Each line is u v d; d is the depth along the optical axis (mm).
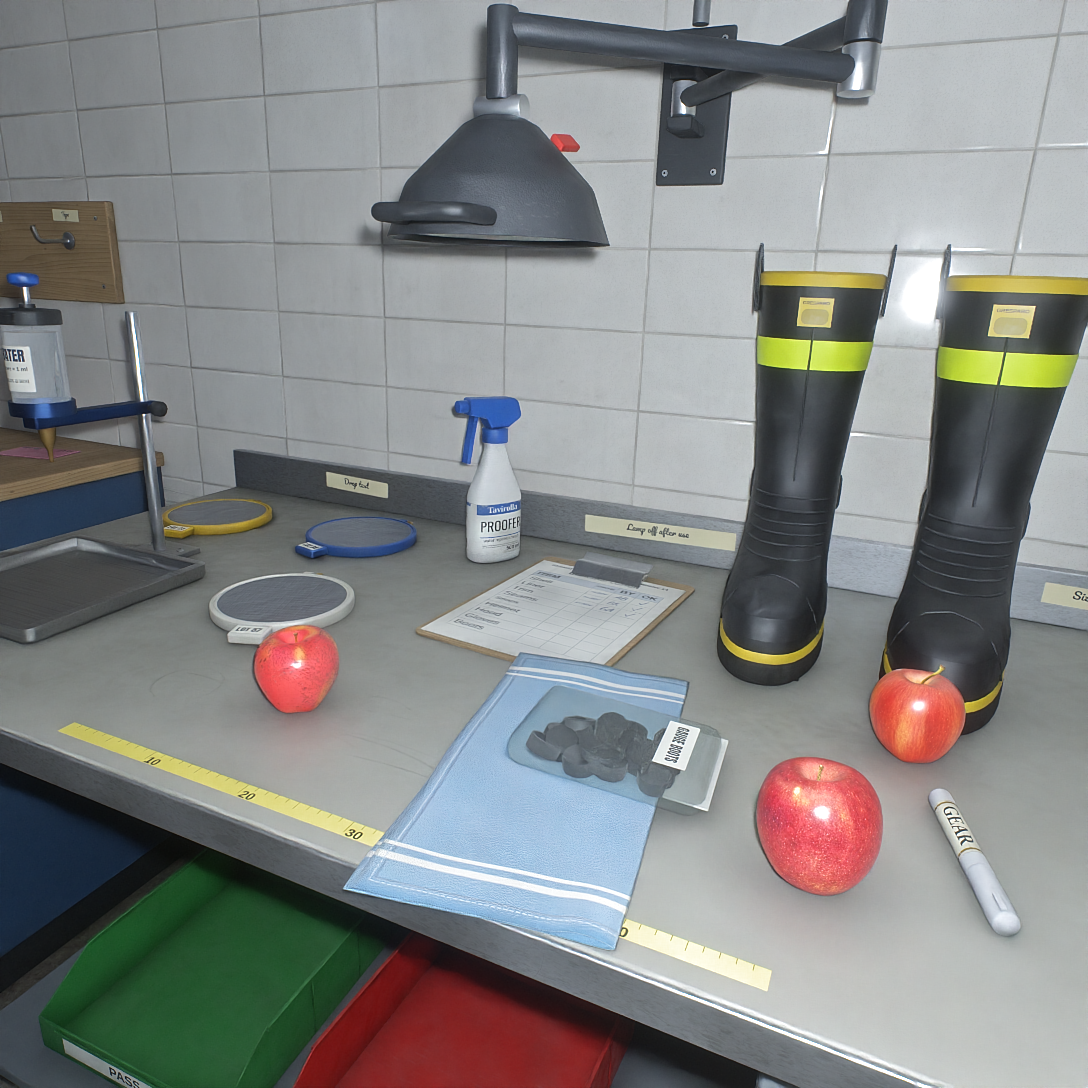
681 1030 459
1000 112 888
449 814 589
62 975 1261
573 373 1180
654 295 1100
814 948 484
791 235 1009
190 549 1120
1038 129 879
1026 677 843
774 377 887
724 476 1126
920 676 688
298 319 1360
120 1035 1161
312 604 933
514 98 601
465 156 575
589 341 1156
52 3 1400
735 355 1076
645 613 963
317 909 1406
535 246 721
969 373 787
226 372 1460
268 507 1312
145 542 1167
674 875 540
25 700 730
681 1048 1176
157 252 1450
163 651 833
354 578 1056
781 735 716
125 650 833
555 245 712
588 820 588
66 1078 1101
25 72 1468
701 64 642
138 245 1465
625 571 1067
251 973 1272
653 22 1010
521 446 1247
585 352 1163
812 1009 442
